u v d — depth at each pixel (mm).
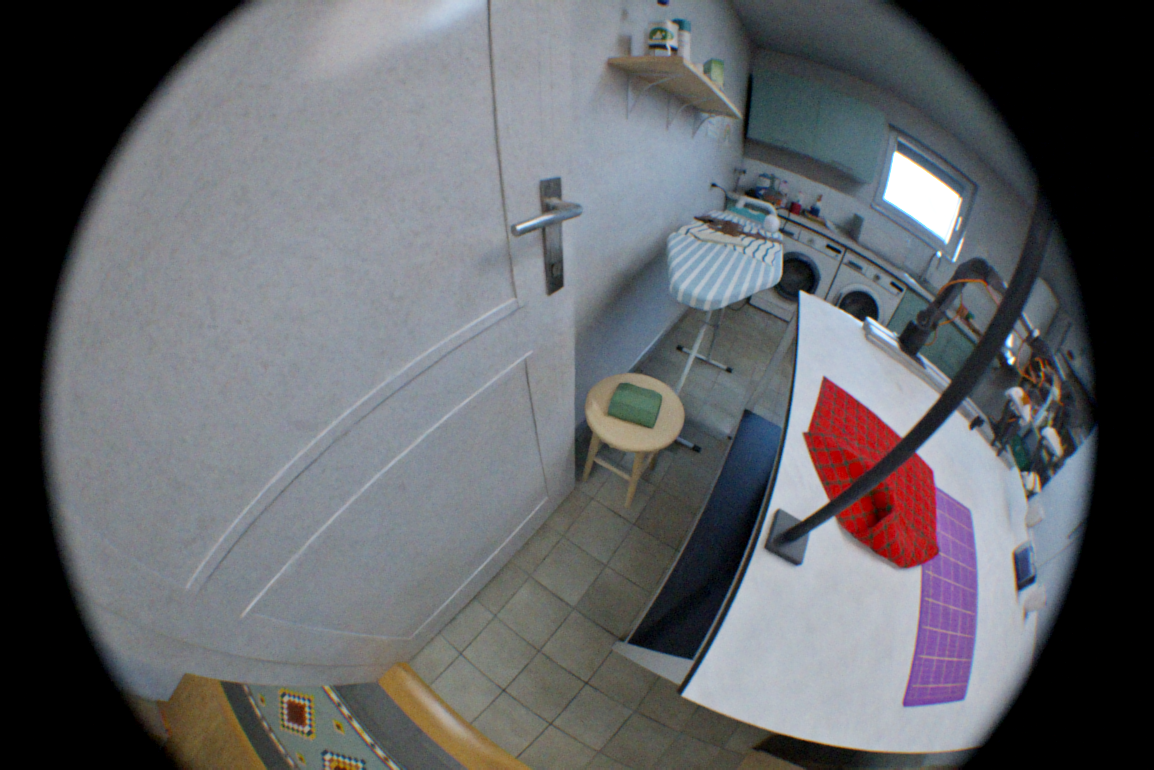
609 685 744
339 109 116
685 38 335
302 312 208
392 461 401
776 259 757
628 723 644
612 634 865
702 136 973
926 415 118
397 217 239
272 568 259
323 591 358
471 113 214
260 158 91
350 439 324
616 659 804
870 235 1220
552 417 756
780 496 345
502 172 295
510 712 676
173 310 86
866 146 807
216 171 62
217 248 103
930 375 482
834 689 163
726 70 770
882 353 581
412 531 510
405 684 695
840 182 1310
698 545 844
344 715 545
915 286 1058
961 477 295
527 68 206
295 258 175
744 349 1836
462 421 494
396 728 570
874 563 255
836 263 1496
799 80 762
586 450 1356
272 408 217
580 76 385
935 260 998
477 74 179
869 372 519
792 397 466
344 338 262
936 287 1117
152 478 90
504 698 710
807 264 1654
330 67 75
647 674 760
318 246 189
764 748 472
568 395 768
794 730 145
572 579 999
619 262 966
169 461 111
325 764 342
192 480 140
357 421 318
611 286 1005
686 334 1924
